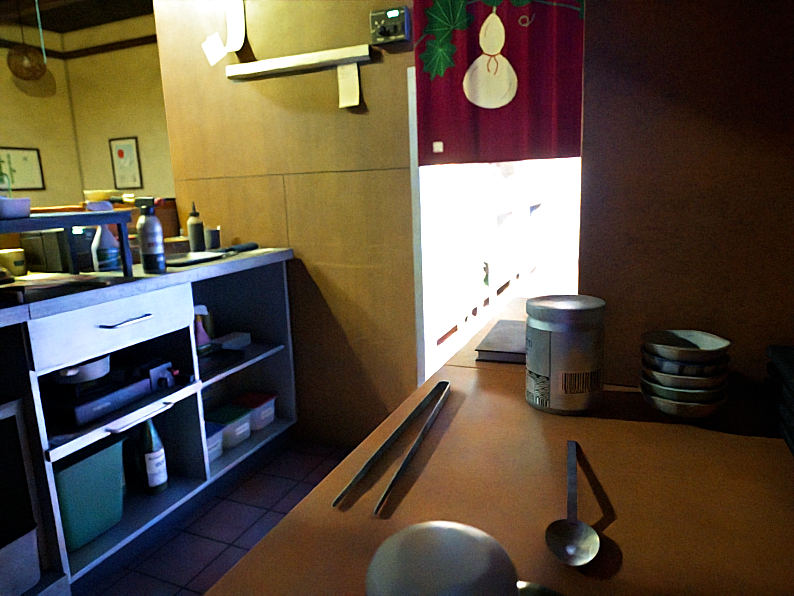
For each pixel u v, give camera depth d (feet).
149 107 18.877
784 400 1.422
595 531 1.046
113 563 5.286
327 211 7.076
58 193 20.032
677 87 1.598
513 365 2.072
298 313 7.565
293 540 1.089
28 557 4.386
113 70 19.216
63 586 4.557
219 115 7.472
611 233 1.745
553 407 1.621
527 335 1.676
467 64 5.873
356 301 7.155
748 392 1.673
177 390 5.678
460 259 12.739
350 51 6.453
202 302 8.081
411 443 1.479
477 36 5.798
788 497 1.167
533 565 0.991
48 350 4.374
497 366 2.068
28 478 4.482
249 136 7.340
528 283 19.401
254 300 7.682
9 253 5.591
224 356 6.775
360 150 6.727
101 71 19.449
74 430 4.893
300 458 7.420
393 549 0.742
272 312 7.595
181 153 7.861
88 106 20.021
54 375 5.147
